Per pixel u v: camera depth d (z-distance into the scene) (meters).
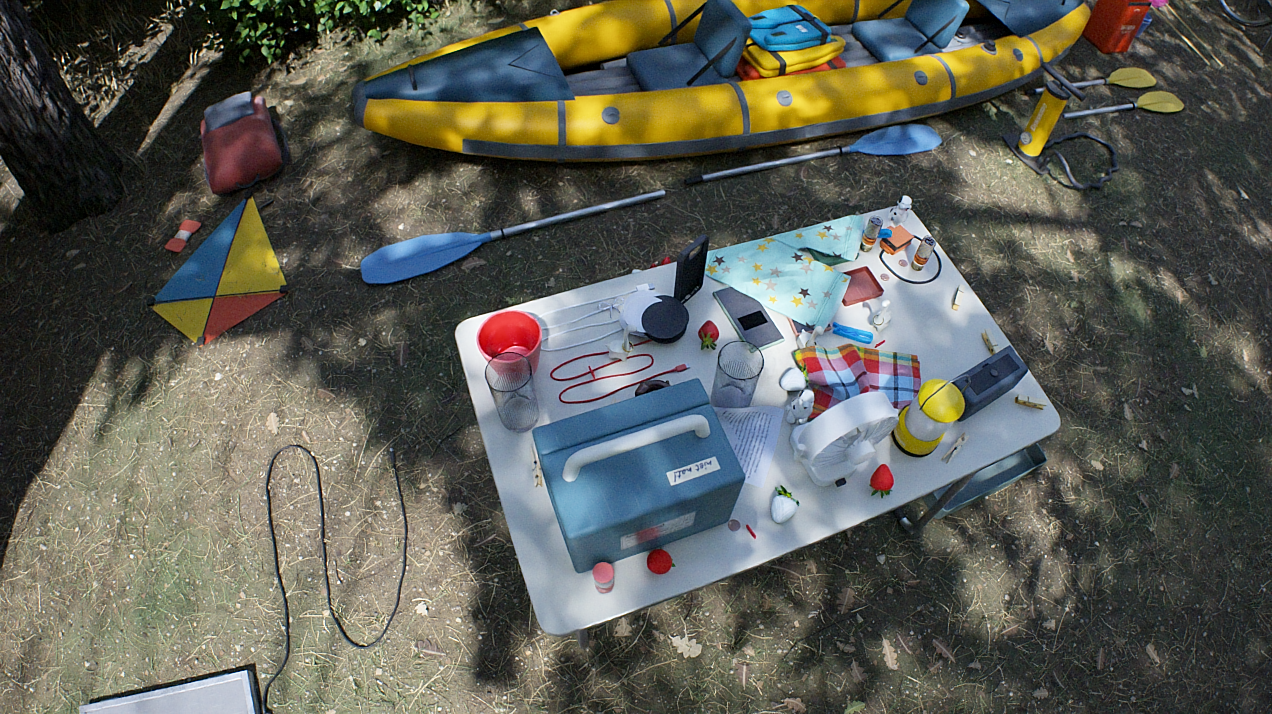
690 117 2.349
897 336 1.285
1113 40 3.249
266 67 2.887
